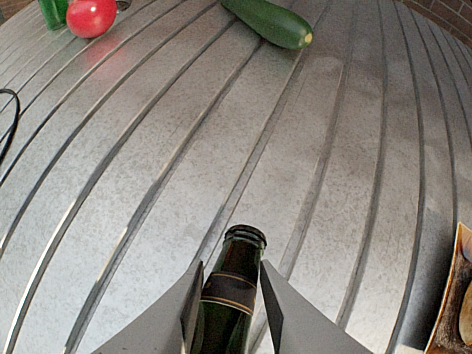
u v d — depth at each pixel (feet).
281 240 0.614
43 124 0.773
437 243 0.615
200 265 0.465
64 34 1.067
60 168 0.673
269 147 0.740
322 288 0.560
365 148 0.762
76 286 0.521
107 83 0.848
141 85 0.842
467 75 1.194
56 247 0.598
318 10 1.243
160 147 0.722
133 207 0.633
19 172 0.656
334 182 0.697
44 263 0.555
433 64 1.139
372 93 0.899
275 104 0.837
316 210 0.655
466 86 1.102
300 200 0.667
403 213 0.660
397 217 0.654
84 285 0.526
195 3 1.187
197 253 0.593
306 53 1.049
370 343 0.486
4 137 0.740
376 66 1.003
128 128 0.760
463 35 1.791
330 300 0.545
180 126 0.760
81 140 0.723
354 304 0.539
